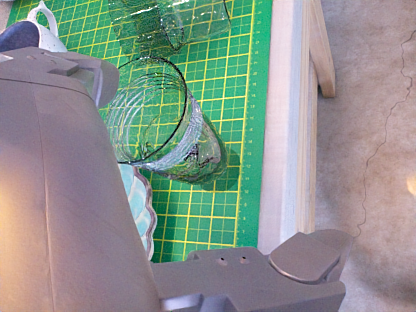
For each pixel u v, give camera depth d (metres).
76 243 0.056
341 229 1.120
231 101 0.395
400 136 1.133
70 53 0.156
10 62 0.109
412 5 1.243
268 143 0.366
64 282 0.051
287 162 0.357
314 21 0.899
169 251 0.371
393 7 1.268
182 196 0.384
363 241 1.086
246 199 0.355
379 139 1.155
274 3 0.415
